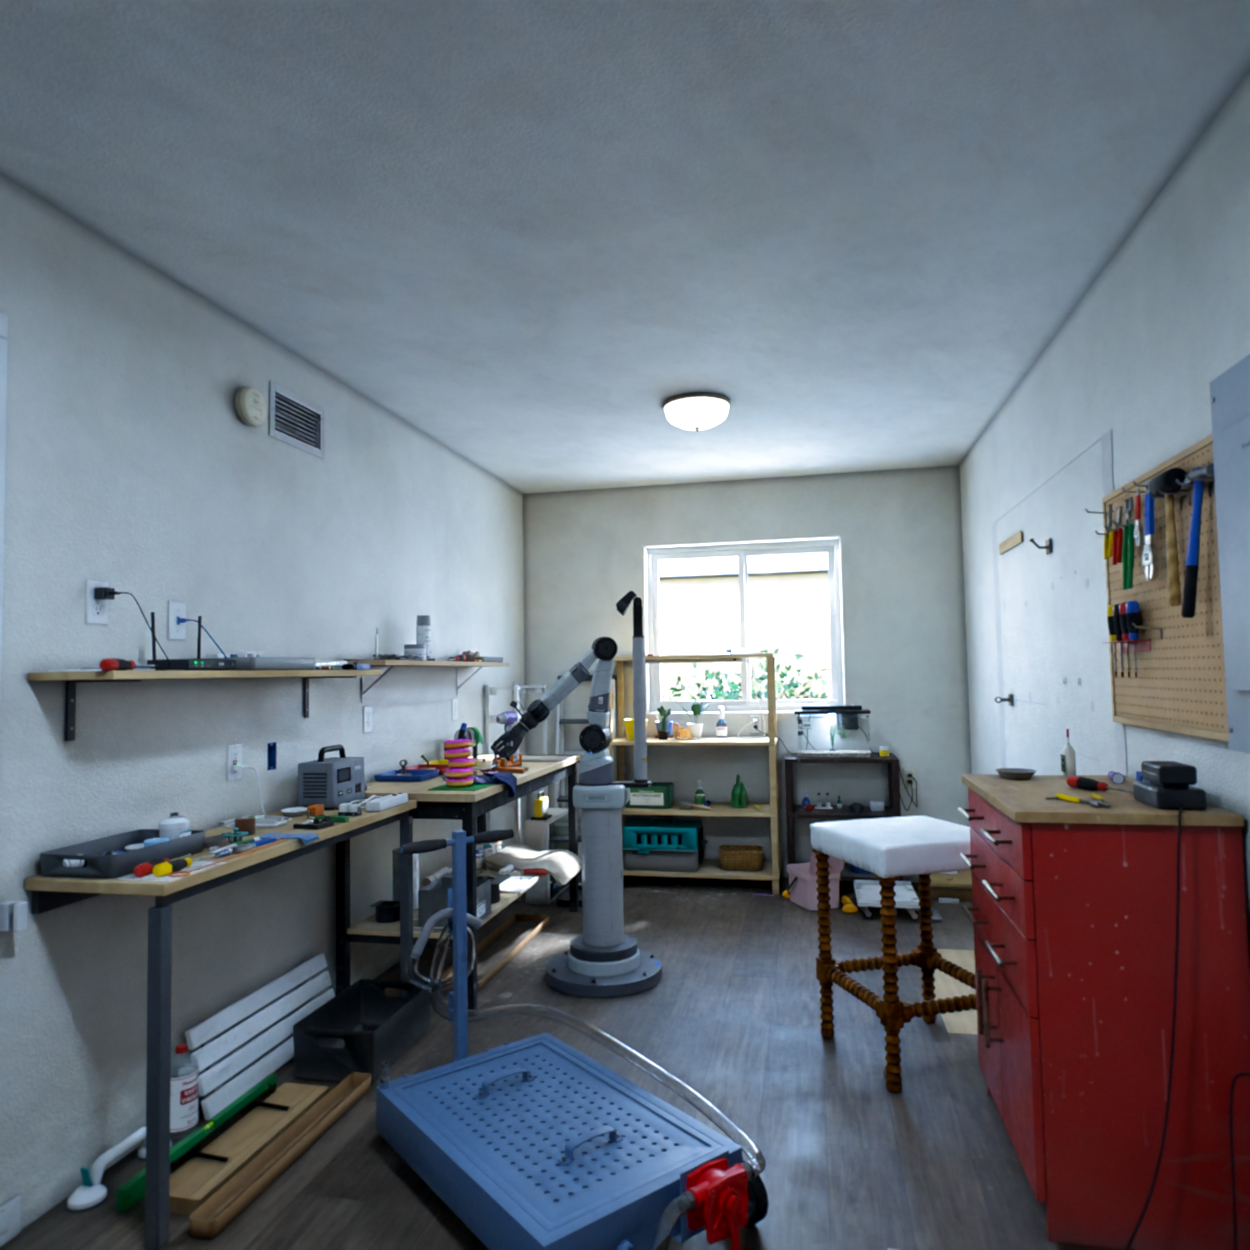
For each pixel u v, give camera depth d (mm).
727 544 5411
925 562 5084
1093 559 2748
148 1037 1921
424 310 2785
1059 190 2148
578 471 5042
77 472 2186
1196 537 1875
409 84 1721
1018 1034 2009
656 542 5441
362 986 3115
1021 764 3773
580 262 2479
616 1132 1967
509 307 2774
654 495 5458
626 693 5437
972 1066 2694
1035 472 3405
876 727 5101
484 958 3770
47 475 2099
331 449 3368
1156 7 1554
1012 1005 2063
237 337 2824
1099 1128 1858
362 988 3114
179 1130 2351
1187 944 1838
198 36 1583
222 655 2560
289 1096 2502
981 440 4415
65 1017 2105
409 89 1736
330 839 2627
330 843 2626
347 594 3454
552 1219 1695
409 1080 2277
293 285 2591
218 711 2681
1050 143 1954
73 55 1625
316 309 2763
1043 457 3286
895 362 3337
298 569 3125
